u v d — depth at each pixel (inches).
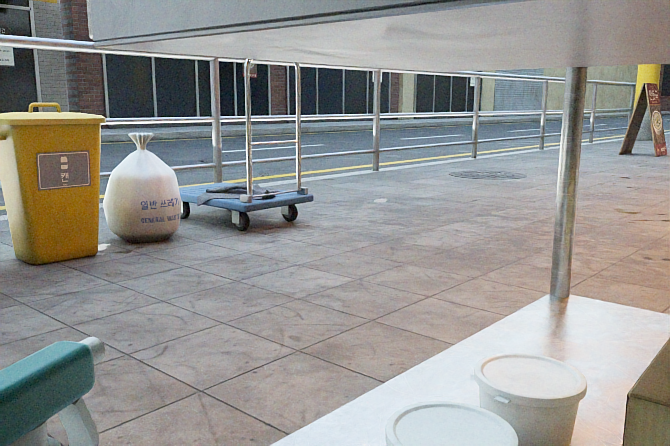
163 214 107.96
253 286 83.95
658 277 89.09
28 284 84.69
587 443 27.94
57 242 95.38
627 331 41.60
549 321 43.40
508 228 123.29
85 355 13.64
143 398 52.28
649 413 17.75
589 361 36.74
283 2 12.79
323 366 58.63
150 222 107.21
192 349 62.58
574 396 26.05
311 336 66.11
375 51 18.82
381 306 75.89
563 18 11.44
